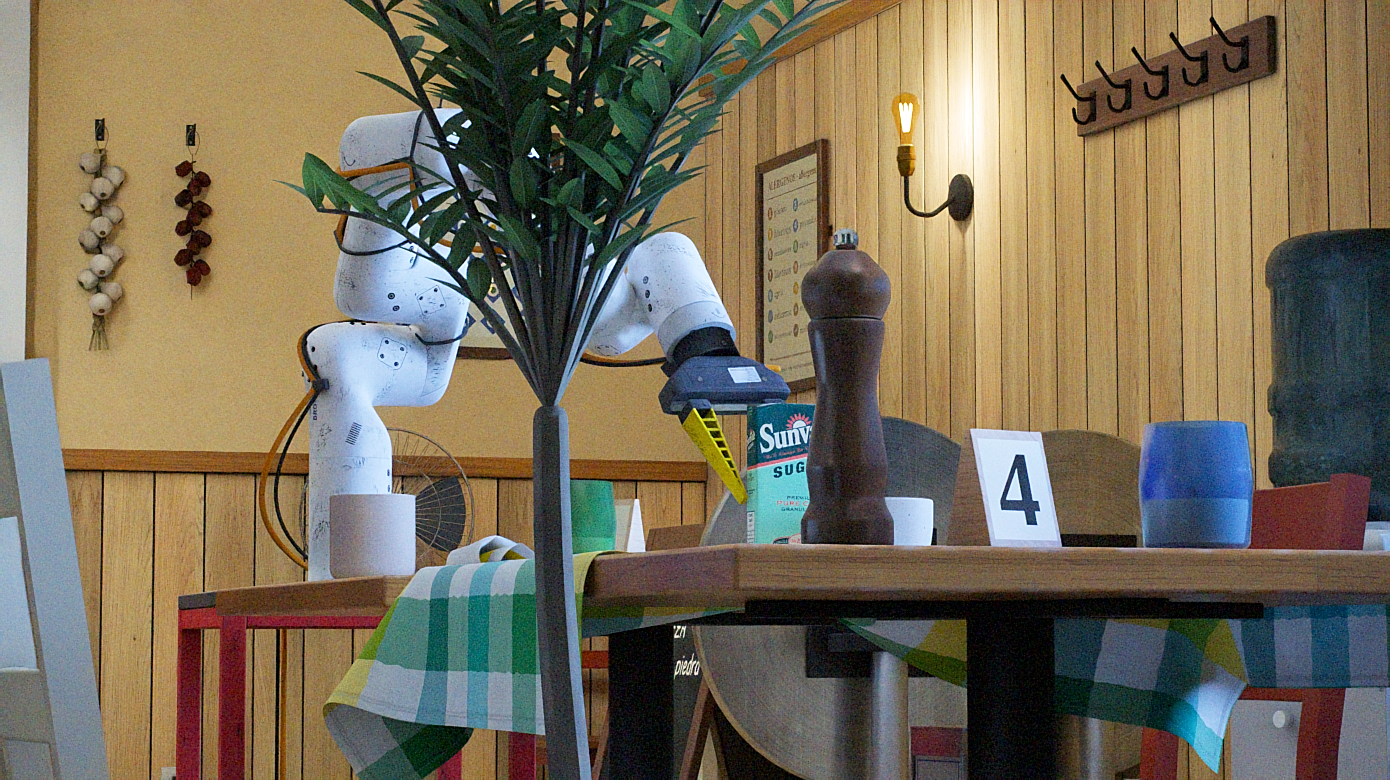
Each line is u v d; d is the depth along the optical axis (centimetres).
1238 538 191.3
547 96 151.5
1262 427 518.9
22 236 702.9
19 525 181.7
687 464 771.4
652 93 150.1
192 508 728.0
